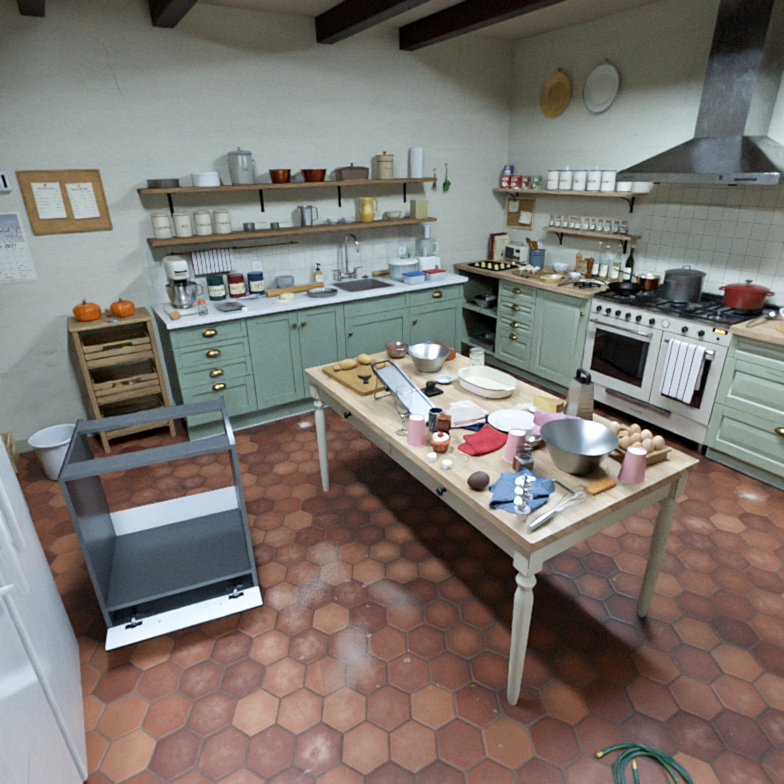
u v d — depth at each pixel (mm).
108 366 3759
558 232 4639
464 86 4459
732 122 3054
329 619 2255
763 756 1703
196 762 1724
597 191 4084
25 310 3385
